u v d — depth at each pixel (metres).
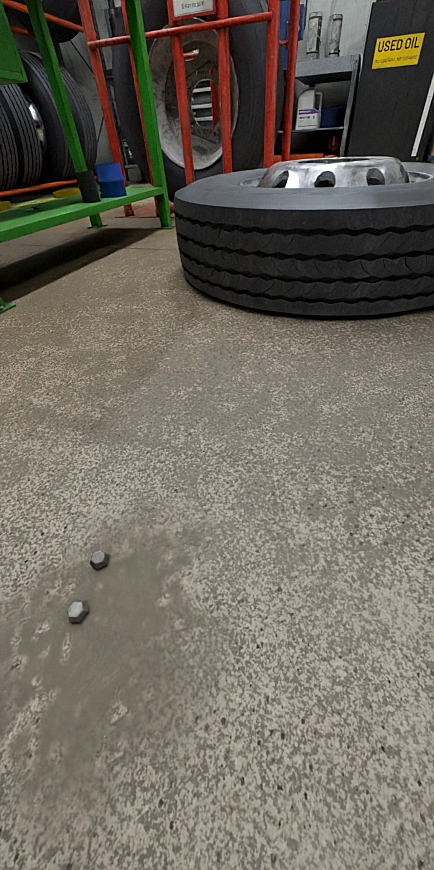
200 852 0.214
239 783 0.237
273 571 0.351
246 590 0.338
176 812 0.228
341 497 0.418
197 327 0.824
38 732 0.262
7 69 0.917
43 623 0.323
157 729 0.260
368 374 0.628
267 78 1.529
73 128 1.638
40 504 0.433
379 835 0.216
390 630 0.305
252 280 0.802
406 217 0.646
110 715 0.267
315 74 2.756
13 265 1.368
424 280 0.745
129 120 1.934
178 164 2.021
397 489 0.424
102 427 0.546
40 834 0.223
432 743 0.247
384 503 0.409
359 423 0.523
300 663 0.289
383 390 0.587
